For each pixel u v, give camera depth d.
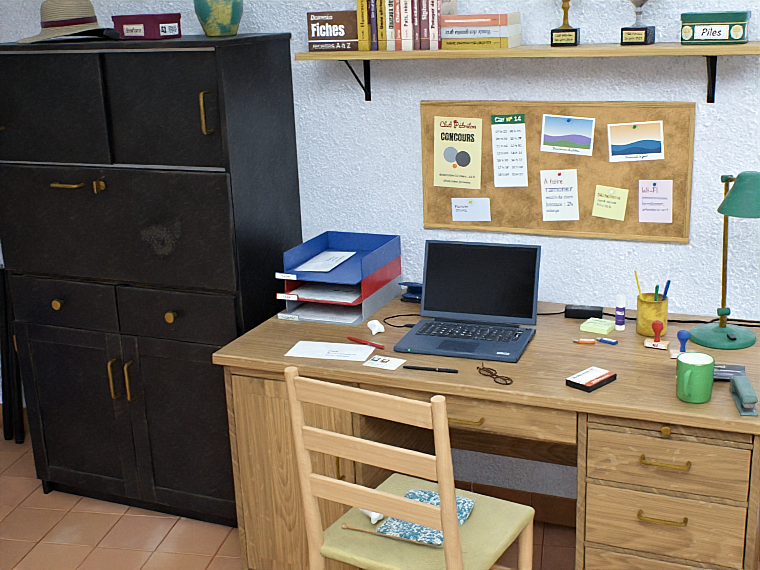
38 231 3.091
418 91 2.912
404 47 2.678
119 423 3.184
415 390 2.398
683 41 2.437
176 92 2.794
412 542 2.211
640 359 2.436
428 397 2.389
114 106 2.894
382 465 2.007
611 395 2.230
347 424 2.508
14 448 3.818
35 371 3.281
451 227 2.969
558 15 2.688
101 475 3.293
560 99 2.750
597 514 2.294
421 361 2.482
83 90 2.900
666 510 2.222
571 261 2.870
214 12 2.840
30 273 3.183
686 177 2.657
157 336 3.016
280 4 3.012
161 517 3.264
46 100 2.966
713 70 2.562
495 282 2.674
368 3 2.699
